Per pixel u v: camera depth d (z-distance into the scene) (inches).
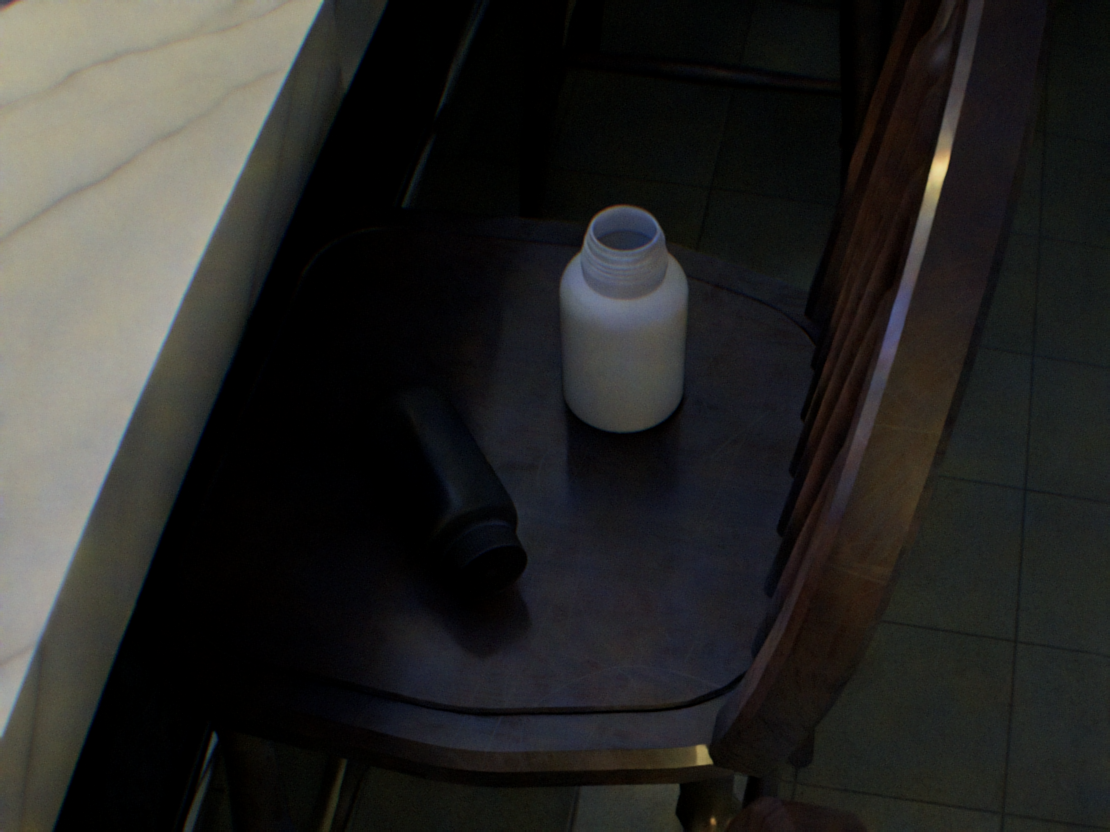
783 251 79.92
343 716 37.44
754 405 42.36
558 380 42.36
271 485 40.27
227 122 30.73
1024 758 67.33
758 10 88.99
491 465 40.94
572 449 41.32
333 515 39.95
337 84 34.39
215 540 39.40
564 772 37.58
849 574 27.91
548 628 38.79
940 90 31.34
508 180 81.22
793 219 81.04
